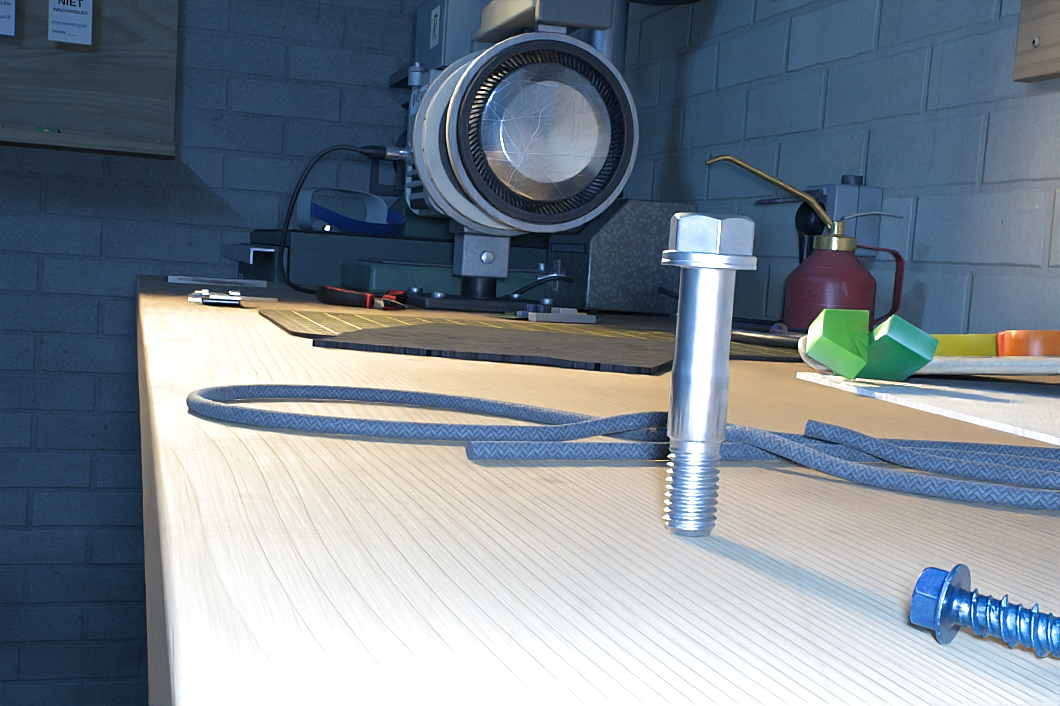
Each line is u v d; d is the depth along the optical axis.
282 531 0.295
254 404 0.518
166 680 0.213
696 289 0.313
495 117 1.293
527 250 2.167
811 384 0.787
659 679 0.208
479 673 0.205
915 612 0.239
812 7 1.700
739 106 1.889
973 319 1.348
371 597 0.245
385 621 0.230
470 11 1.474
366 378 0.648
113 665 2.842
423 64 1.565
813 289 1.362
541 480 0.384
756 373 0.844
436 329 0.958
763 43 1.827
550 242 1.787
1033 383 0.917
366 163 2.884
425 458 0.411
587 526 0.322
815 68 1.684
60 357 2.764
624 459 0.432
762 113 1.819
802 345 0.840
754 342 1.107
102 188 2.757
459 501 0.344
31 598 2.791
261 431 0.447
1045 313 1.246
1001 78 1.326
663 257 0.316
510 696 0.195
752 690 0.206
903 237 1.475
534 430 0.457
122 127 2.738
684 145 2.072
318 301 1.472
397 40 2.879
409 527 0.308
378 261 1.843
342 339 0.843
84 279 2.763
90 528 2.807
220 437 0.428
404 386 0.622
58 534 2.793
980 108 1.356
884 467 0.459
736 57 1.907
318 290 1.434
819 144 1.664
